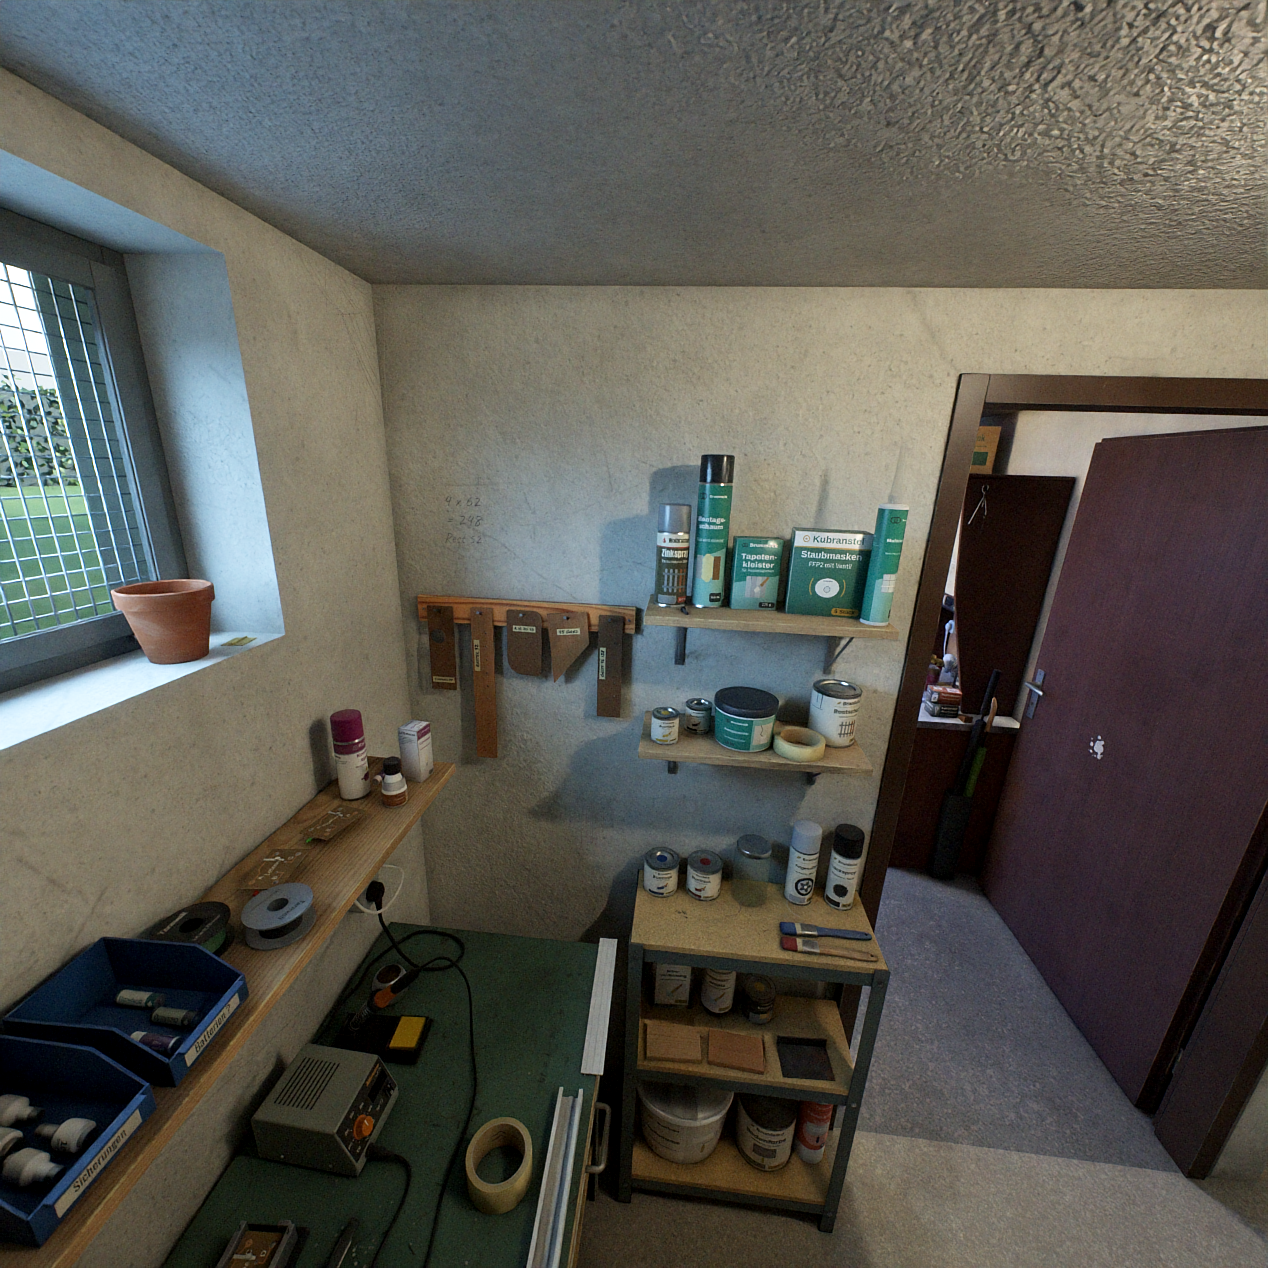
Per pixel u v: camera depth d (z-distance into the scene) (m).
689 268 0.949
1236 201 0.667
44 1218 0.429
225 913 0.703
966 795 2.549
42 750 0.573
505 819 1.436
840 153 0.596
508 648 1.267
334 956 1.112
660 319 1.061
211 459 0.841
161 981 0.634
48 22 0.451
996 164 0.607
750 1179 1.424
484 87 0.511
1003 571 2.388
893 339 1.033
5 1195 0.456
